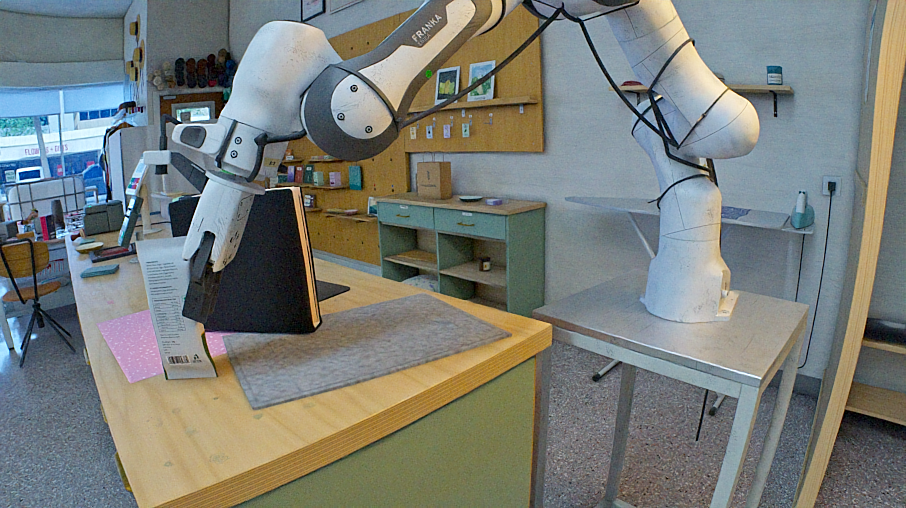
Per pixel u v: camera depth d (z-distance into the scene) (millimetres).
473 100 3014
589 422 2004
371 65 454
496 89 2922
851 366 937
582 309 881
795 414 1803
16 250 2338
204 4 5509
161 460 401
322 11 4147
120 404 496
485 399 660
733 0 1869
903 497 1263
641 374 2382
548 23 620
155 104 5325
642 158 2410
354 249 4354
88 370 2458
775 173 1927
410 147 3576
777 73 1721
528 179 2958
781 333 695
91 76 6052
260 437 456
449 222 2996
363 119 451
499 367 653
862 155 1255
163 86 5288
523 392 726
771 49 1805
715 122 670
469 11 497
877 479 1340
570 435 1922
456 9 489
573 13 639
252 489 407
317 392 547
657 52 665
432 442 595
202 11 5514
